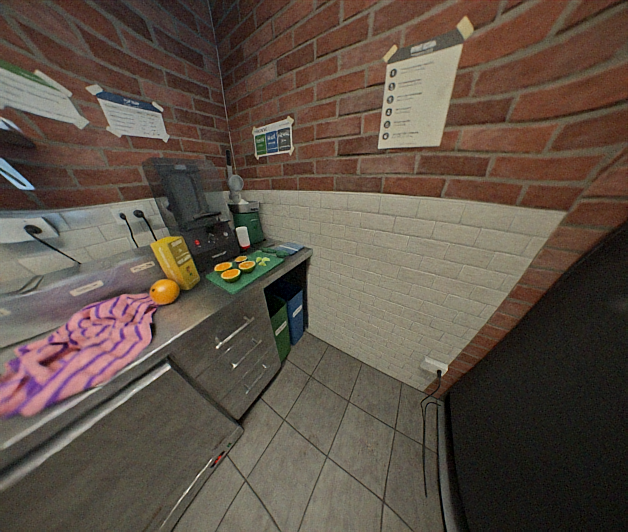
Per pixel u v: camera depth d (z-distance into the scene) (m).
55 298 0.361
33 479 0.221
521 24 0.288
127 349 0.329
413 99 0.437
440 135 0.442
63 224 0.478
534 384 0.373
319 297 1.100
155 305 0.467
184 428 0.436
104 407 0.274
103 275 0.440
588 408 0.281
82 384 0.244
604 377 0.274
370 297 0.858
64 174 0.456
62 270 0.425
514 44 0.299
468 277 0.558
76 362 0.257
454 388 0.739
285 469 0.641
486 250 0.495
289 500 0.552
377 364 1.066
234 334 0.545
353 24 0.423
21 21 0.380
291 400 0.922
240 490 0.571
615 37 0.260
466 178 0.454
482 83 0.344
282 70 0.601
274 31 0.547
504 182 0.404
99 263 0.474
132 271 0.507
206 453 0.541
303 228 0.917
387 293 0.789
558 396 0.320
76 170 0.474
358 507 0.533
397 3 0.359
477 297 0.565
